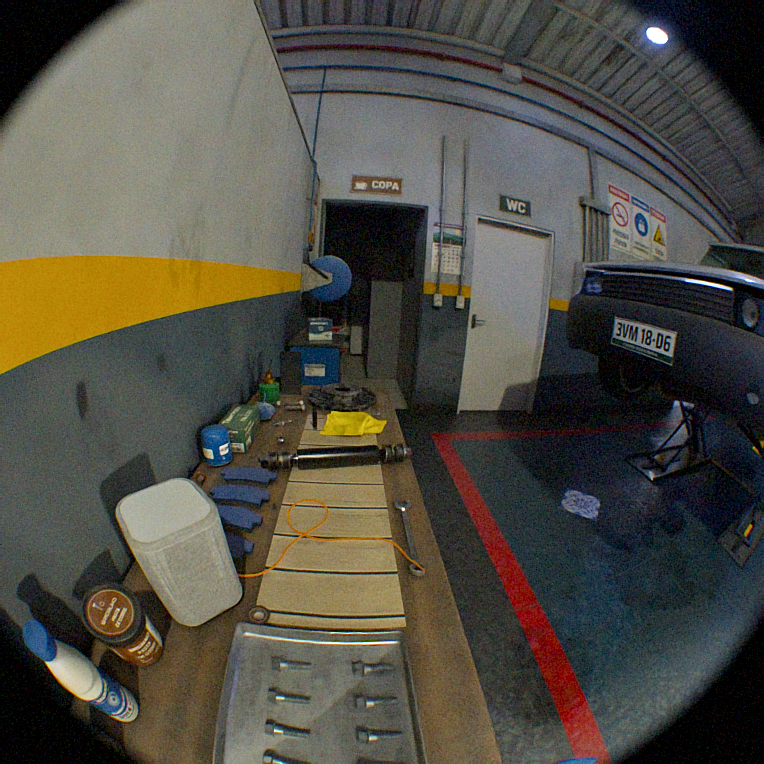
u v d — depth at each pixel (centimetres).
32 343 20.8
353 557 48.9
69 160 18.1
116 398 40.3
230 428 76.1
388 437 94.0
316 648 30.8
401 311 433.5
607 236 295.1
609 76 180.3
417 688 25.5
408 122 251.6
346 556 49.0
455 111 248.5
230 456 73.4
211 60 39.3
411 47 217.0
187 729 12.4
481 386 348.9
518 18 142.4
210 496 59.7
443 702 23.0
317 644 31.5
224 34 36.4
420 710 22.0
